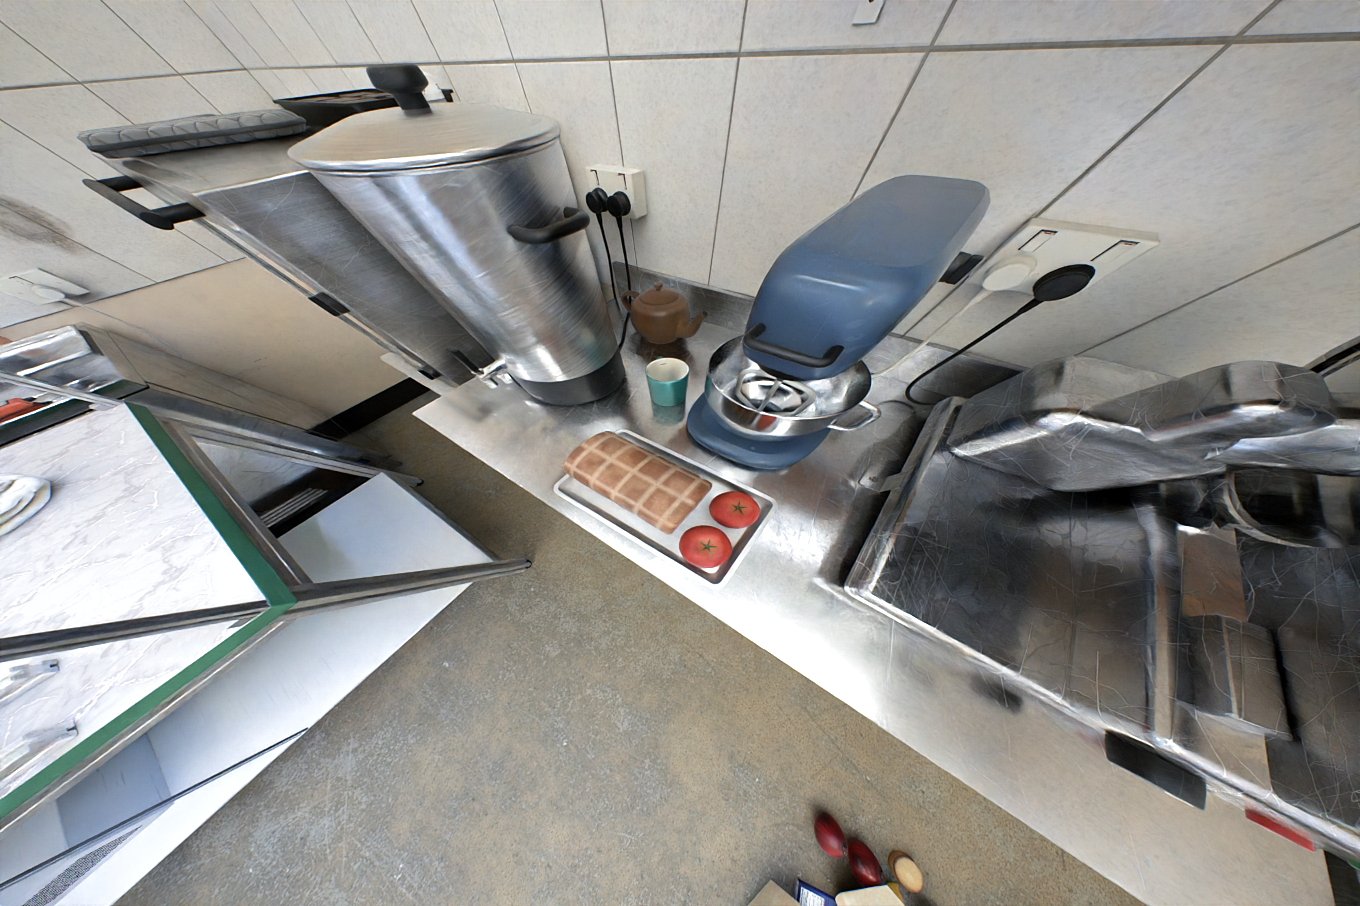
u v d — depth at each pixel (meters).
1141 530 0.292
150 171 0.371
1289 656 0.197
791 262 0.193
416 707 0.938
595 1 0.349
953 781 0.804
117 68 0.696
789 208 0.426
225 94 0.805
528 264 0.284
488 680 0.971
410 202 0.218
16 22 0.607
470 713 0.925
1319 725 0.173
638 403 0.549
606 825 0.783
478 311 0.324
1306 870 0.232
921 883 0.702
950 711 0.292
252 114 0.442
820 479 0.444
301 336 1.227
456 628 1.060
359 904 0.726
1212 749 0.198
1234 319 0.306
